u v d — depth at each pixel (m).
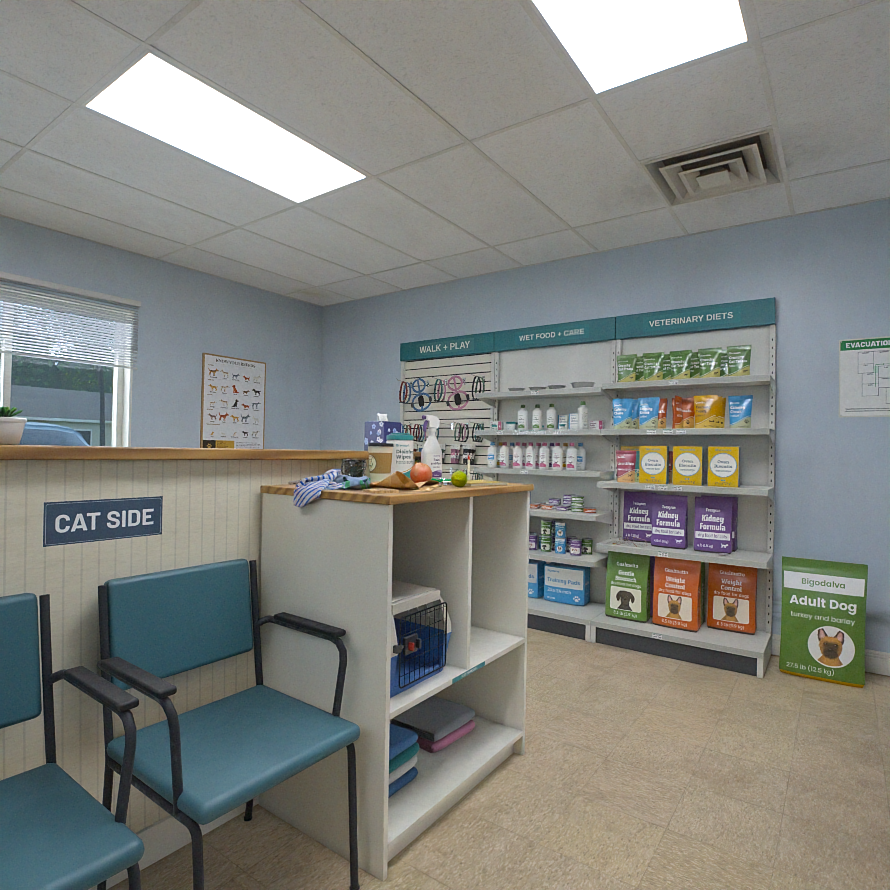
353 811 1.486
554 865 1.587
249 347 5.024
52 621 1.362
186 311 4.532
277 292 5.220
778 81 2.116
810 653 2.961
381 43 1.974
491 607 2.279
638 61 2.032
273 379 5.241
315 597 1.690
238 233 3.784
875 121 2.342
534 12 1.812
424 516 1.971
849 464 3.136
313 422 5.643
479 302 4.618
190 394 4.569
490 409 4.463
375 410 5.271
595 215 3.402
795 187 2.962
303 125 2.496
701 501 3.375
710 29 1.860
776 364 3.360
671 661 3.211
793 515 3.293
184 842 1.629
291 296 5.355
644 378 3.630
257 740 1.389
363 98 2.295
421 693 1.665
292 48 2.002
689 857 1.620
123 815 1.068
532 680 2.919
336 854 1.617
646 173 2.864
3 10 1.803
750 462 3.404
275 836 1.686
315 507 1.697
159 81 2.184
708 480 3.274
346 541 1.618
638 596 3.501
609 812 1.833
